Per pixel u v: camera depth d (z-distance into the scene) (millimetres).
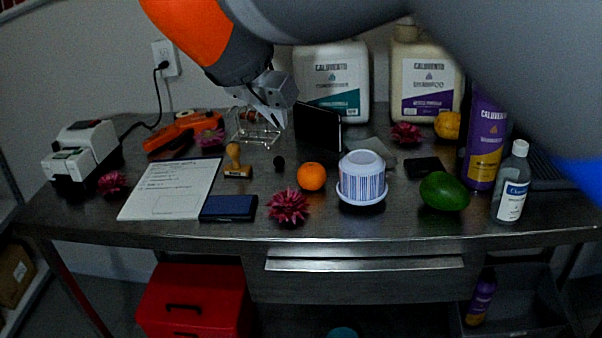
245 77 483
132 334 1283
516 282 1300
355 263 661
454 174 771
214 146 979
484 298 1068
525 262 1376
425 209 687
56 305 1644
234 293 1194
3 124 1364
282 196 726
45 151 1414
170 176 864
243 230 690
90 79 1205
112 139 945
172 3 352
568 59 69
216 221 718
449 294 710
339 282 718
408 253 649
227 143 985
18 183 1552
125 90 1217
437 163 790
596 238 585
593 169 90
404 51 869
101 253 1725
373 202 683
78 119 1304
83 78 1205
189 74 1164
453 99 911
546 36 70
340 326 1270
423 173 769
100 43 1126
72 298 964
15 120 1343
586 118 77
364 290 724
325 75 926
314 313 1332
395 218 676
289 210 706
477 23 84
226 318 1109
